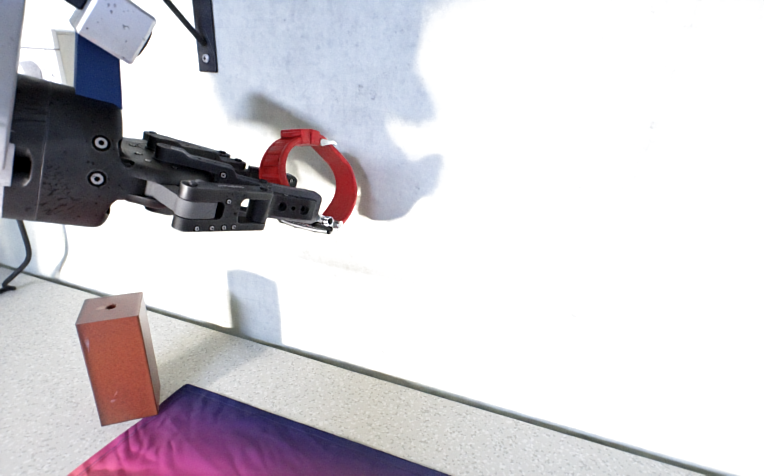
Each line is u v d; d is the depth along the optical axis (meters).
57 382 0.464
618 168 0.351
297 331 0.531
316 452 0.393
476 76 0.368
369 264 0.464
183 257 0.562
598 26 0.327
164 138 0.298
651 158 0.341
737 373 0.367
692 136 0.327
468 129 0.384
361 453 0.394
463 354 0.457
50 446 0.391
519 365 0.438
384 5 0.377
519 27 0.346
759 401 0.367
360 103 0.412
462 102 0.379
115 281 0.627
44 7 0.516
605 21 0.324
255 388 0.465
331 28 0.400
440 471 0.381
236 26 0.434
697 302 0.361
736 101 0.311
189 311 0.590
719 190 0.331
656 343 0.383
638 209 0.355
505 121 0.371
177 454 0.386
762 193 0.322
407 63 0.385
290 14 0.410
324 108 0.427
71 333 0.542
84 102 0.247
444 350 0.464
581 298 0.394
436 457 0.394
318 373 0.490
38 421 0.416
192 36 0.455
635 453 0.422
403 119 0.402
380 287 0.468
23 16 0.214
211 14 0.436
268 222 0.495
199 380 0.474
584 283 0.389
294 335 0.535
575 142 0.357
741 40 0.300
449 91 0.380
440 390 0.482
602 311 0.391
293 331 0.533
